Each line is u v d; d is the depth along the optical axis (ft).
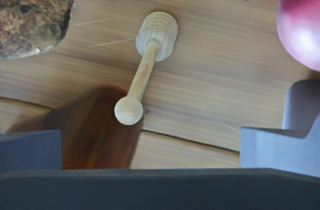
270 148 0.542
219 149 1.485
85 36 1.403
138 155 1.510
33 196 0.260
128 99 1.059
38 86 1.465
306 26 1.115
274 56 1.372
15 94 1.480
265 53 1.371
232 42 1.370
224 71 1.399
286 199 0.261
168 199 0.261
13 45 1.204
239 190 0.260
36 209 0.261
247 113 1.433
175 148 1.491
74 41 1.410
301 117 1.203
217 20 1.354
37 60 1.439
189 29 1.369
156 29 1.287
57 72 1.445
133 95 1.092
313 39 1.120
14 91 1.477
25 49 1.210
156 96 1.442
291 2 1.126
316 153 0.437
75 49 1.418
